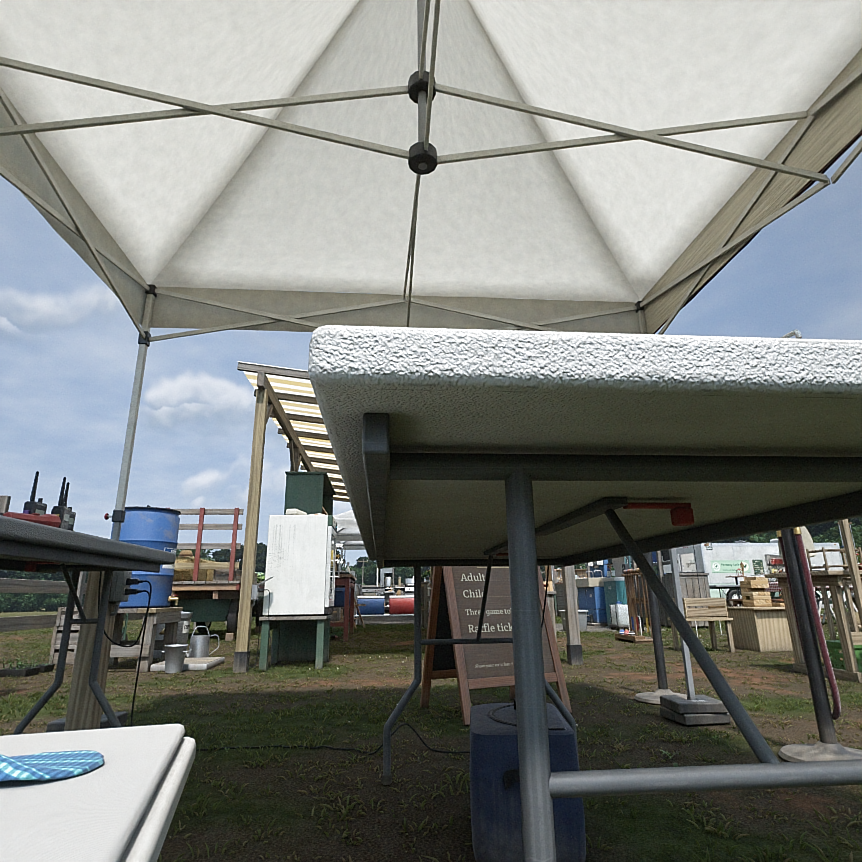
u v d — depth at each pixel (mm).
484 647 2770
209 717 2801
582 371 378
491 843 1196
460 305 3123
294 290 3055
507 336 381
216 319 2973
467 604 2850
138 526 4970
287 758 2014
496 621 2869
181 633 5801
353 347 368
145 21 1790
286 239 2792
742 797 1610
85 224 2356
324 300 3059
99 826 288
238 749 2168
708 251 2537
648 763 1945
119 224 2524
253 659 5360
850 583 5989
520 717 456
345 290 3068
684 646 2661
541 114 1793
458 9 2199
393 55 2268
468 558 2043
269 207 2676
